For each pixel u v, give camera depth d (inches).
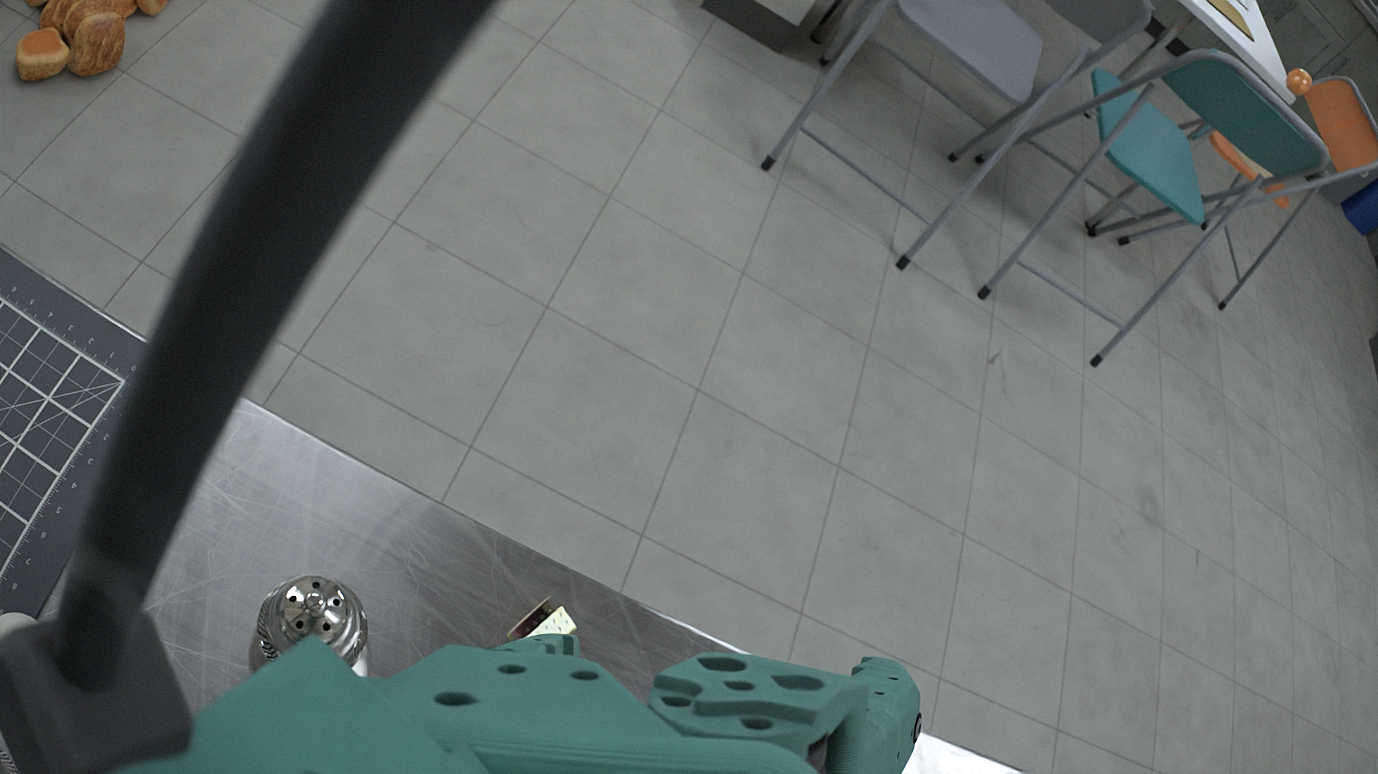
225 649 12.16
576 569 51.88
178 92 53.99
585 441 56.14
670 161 71.31
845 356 69.68
